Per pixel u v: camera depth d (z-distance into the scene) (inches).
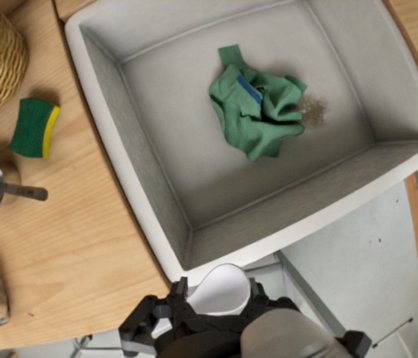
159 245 15.93
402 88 17.21
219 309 9.48
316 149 24.72
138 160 17.56
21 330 15.56
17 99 14.27
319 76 24.18
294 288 53.31
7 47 11.04
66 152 14.63
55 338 15.61
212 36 23.73
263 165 24.75
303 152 24.72
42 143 13.75
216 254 16.89
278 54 23.96
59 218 14.92
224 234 20.18
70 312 15.42
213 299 9.96
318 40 23.87
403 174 15.90
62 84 14.30
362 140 24.73
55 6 14.35
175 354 4.63
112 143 15.42
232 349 3.17
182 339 5.08
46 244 15.03
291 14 23.61
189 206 24.92
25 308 15.39
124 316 15.47
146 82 23.98
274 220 18.23
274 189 24.94
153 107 24.18
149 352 6.13
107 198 14.88
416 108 16.57
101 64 17.57
